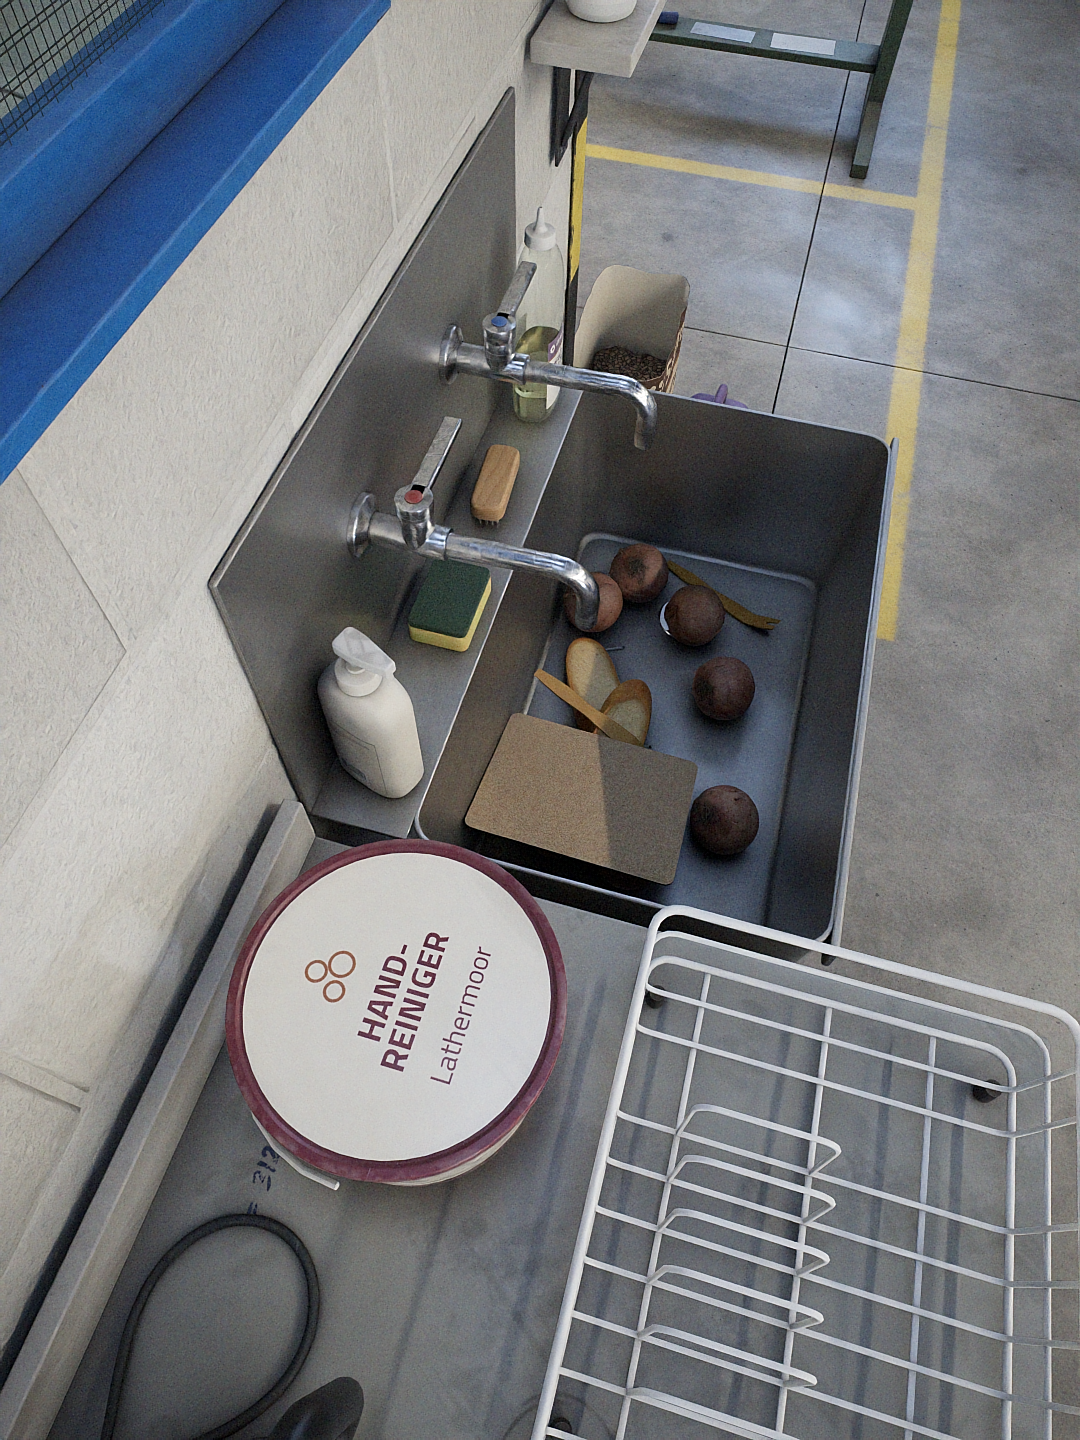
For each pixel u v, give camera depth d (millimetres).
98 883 524
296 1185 643
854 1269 622
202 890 659
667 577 1210
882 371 2483
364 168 630
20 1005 480
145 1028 625
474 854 605
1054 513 2222
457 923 582
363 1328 601
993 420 2389
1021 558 2147
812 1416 580
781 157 3029
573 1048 693
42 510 412
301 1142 515
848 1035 701
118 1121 619
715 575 1267
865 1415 581
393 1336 599
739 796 1014
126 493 464
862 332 2567
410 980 563
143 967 599
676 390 2432
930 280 2696
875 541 998
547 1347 597
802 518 1188
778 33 3080
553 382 853
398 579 890
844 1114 672
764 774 1108
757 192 2921
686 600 1149
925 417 2392
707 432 1127
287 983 561
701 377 2460
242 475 575
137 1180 604
